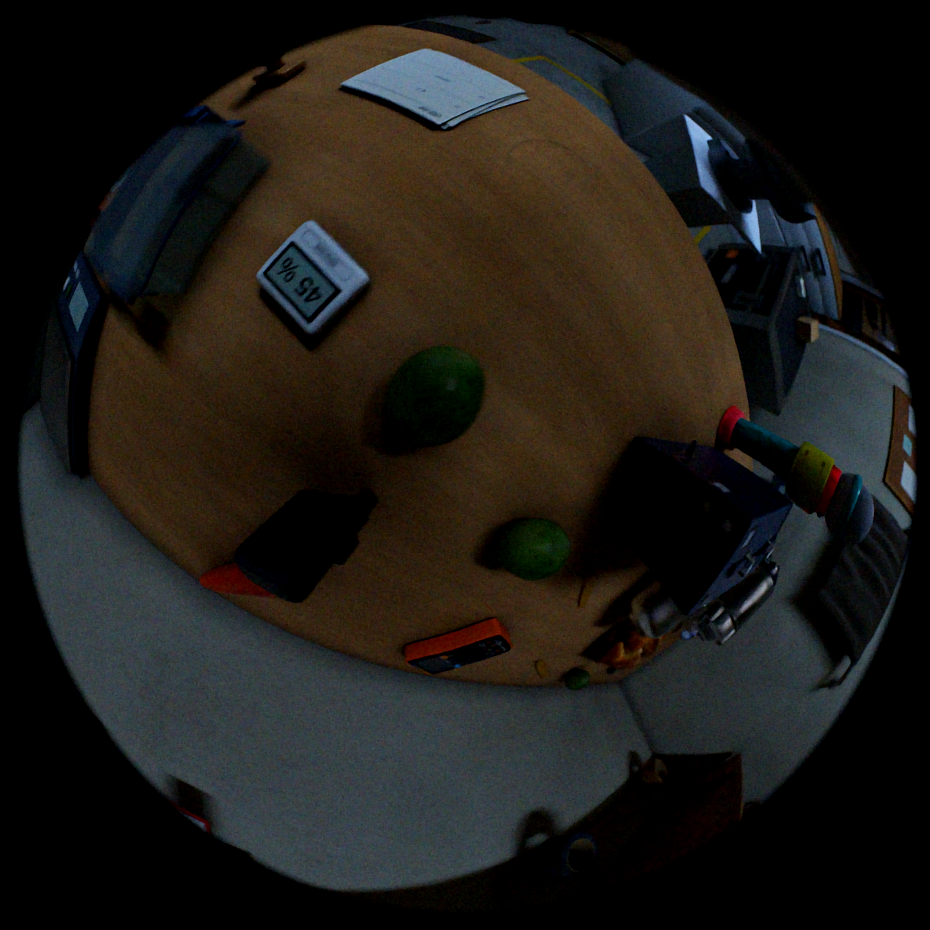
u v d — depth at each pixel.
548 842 0.104
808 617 0.294
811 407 0.546
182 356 0.120
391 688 0.311
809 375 0.567
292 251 0.103
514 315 0.160
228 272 0.106
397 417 0.134
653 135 0.375
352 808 0.113
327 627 0.271
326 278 0.116
